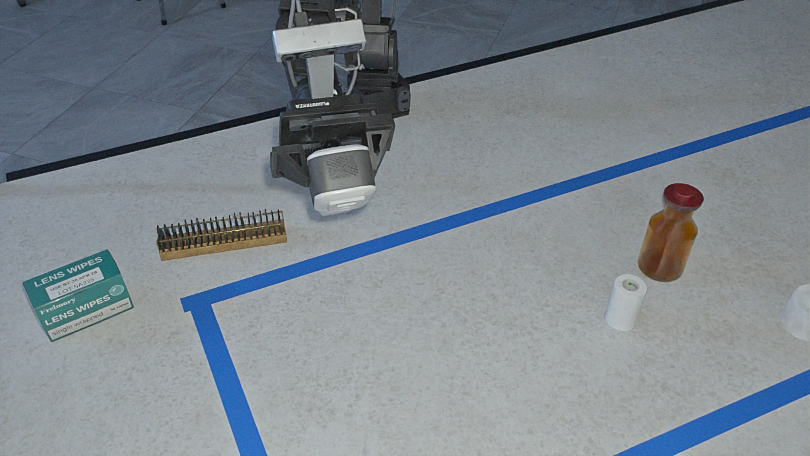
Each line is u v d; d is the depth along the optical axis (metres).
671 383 1.039
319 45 0.756
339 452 0.957
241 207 1.300
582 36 1.751
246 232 1.235
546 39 3.307
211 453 0.955
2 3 3.499
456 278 1.180
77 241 1.235
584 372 1.051
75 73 3.070
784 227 1.272
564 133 1.466
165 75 3.066
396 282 1.173
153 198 1.315
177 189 1.333
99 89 2.986
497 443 0.968
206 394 1.020
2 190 1.327
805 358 1.073
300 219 1.278
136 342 1.084
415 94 1.563
